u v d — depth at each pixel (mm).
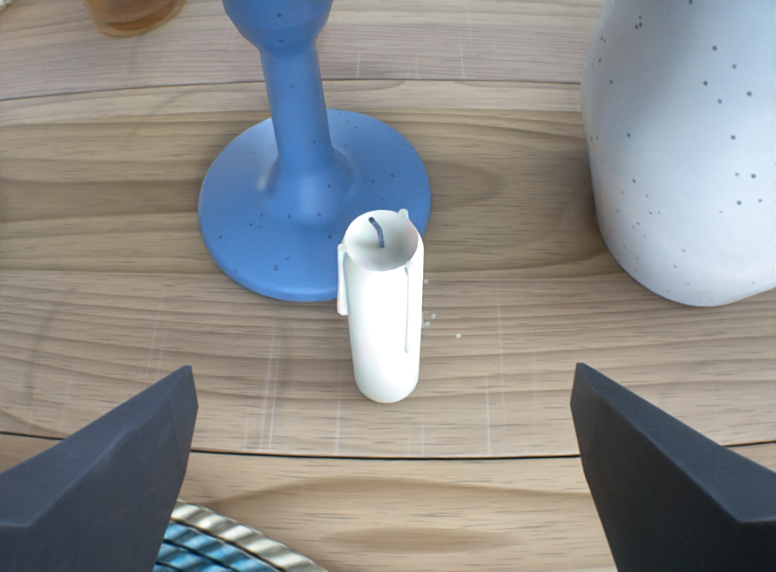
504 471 206
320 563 192
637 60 164
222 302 243
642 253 213
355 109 294
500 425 214
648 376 221
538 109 291
